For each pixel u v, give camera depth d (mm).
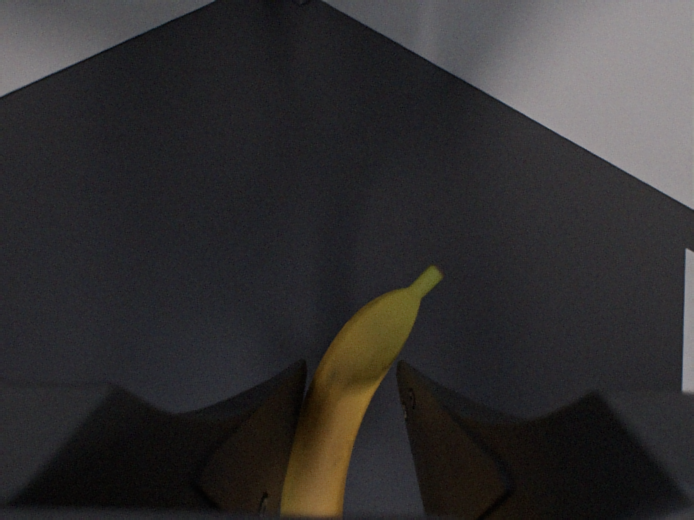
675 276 300
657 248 313
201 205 241
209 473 51
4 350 177
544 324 250
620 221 321
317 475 115
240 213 244
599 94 318
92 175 235
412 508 179
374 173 288
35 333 183
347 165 287
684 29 253
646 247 311
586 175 345
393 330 125
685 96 284
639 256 304
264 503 80
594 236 304
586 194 330
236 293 215
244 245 232
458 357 224
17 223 209
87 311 193
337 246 246
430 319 233
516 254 276
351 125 311
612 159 358
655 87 290
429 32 362
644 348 257
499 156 332
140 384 181
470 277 257
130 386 180
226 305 210
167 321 199
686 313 282
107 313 195
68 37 266
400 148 309
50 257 203
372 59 368
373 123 319
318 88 327
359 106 326
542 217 303
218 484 54
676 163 327
